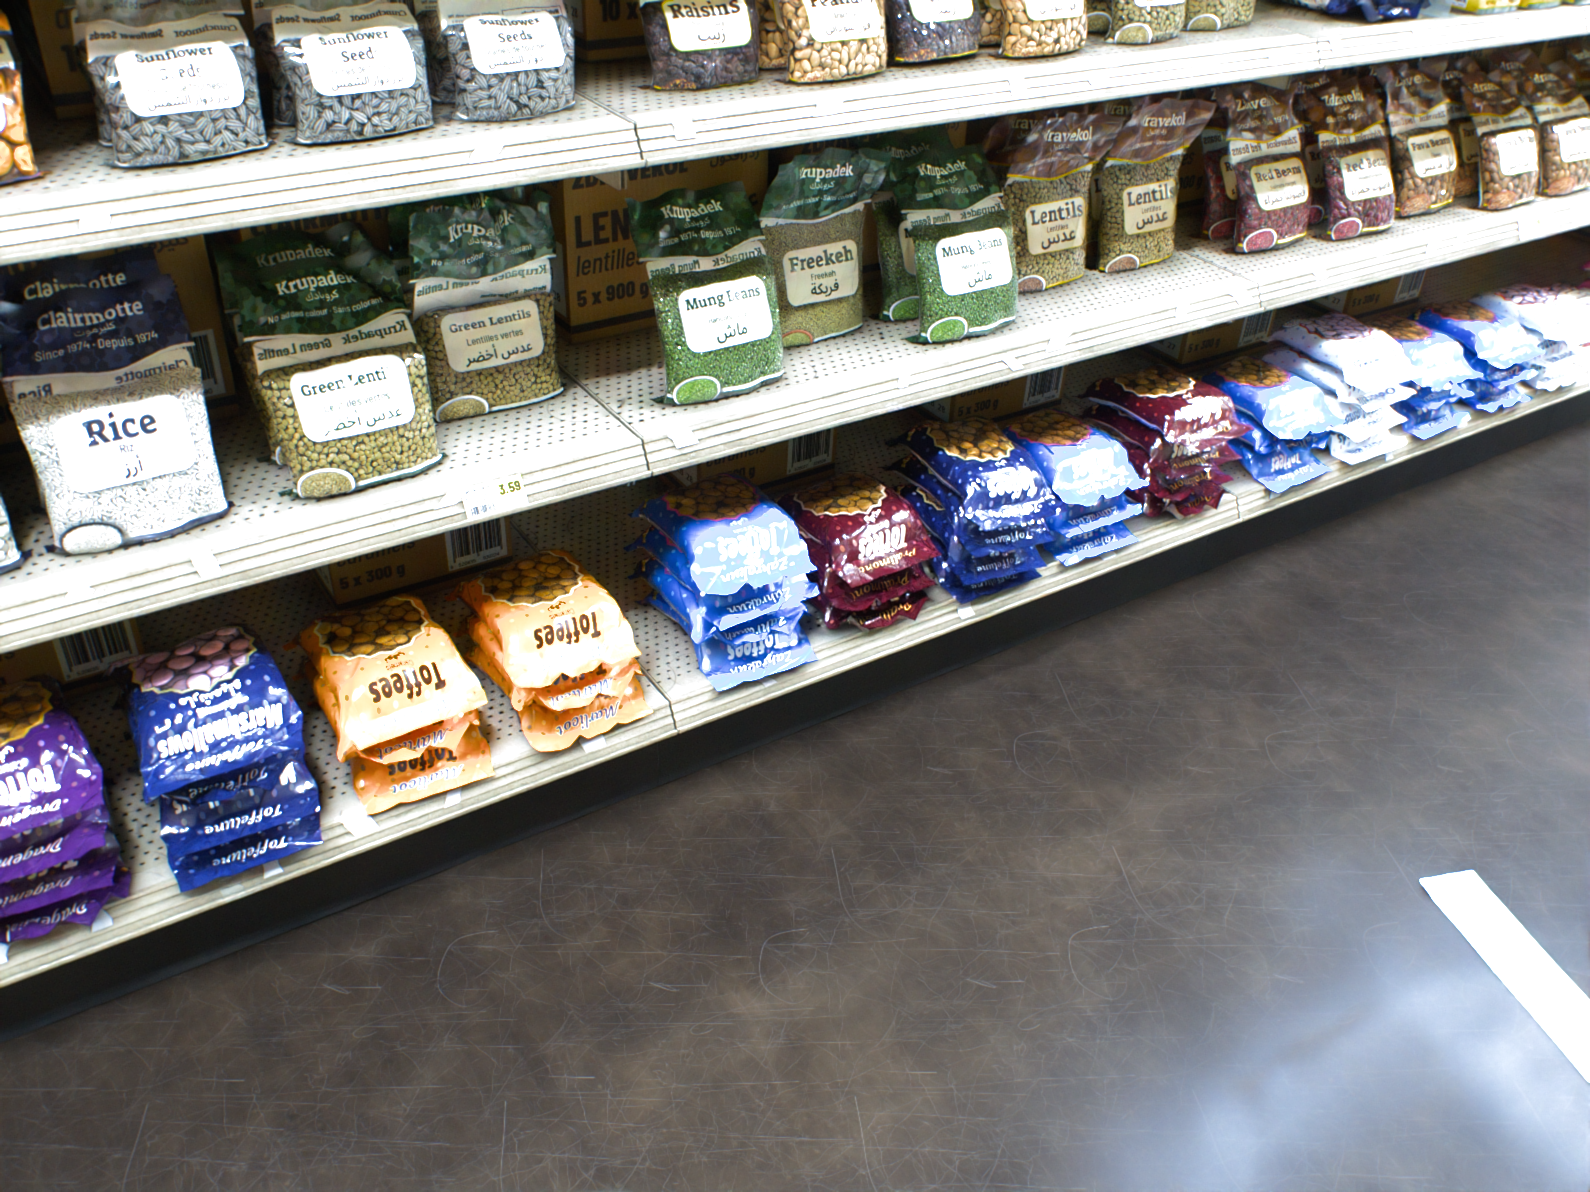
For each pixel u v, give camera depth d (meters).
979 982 1.373
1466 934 1.452
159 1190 1.146
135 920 1.223
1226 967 1.402
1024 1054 1.302
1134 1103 1.262
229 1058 1.257
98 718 1.419
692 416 1.396
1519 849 1.565
